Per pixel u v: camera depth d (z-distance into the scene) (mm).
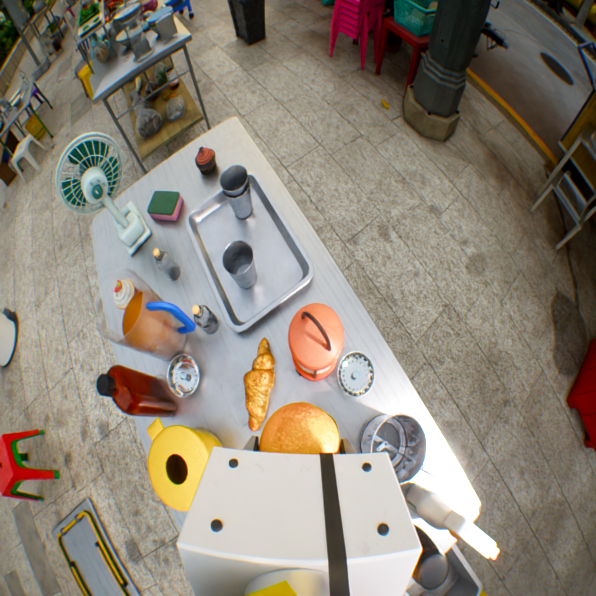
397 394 548
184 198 736
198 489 125
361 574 95
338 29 1950
